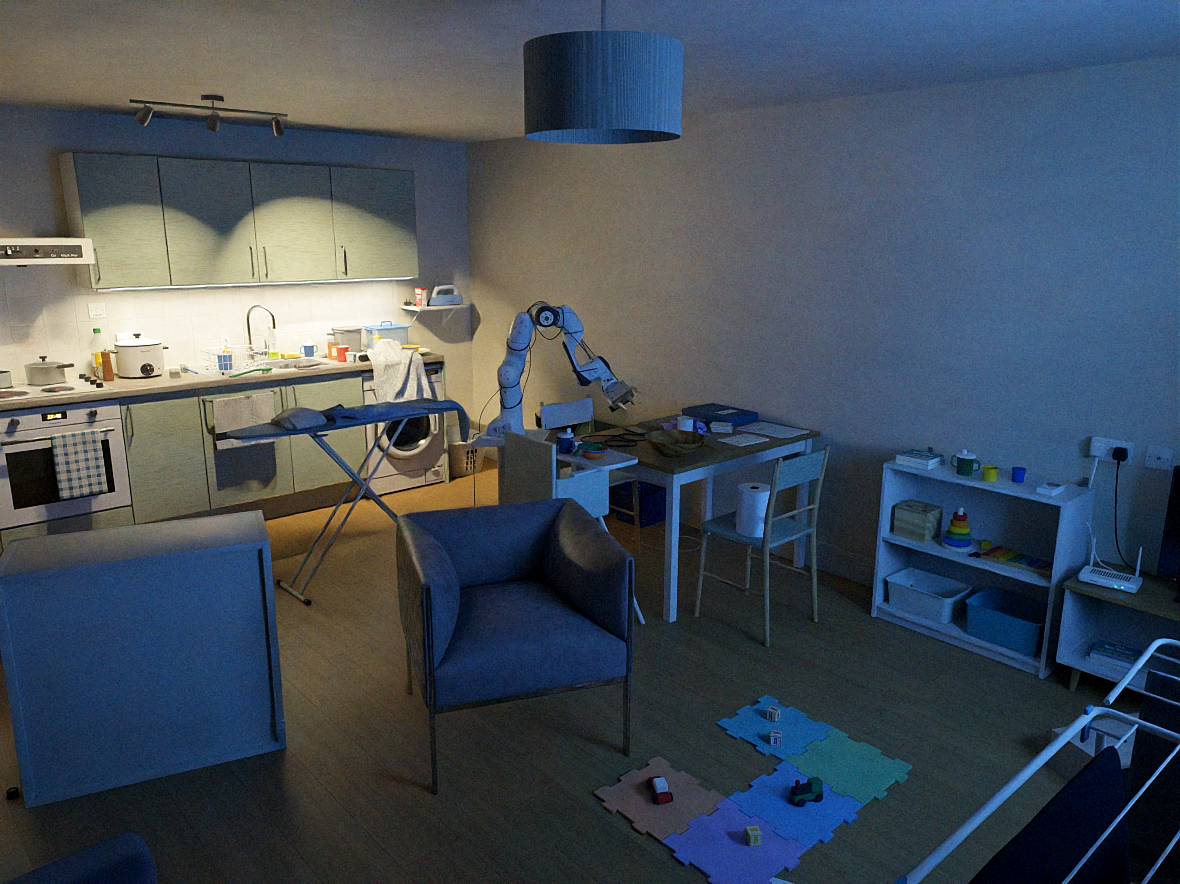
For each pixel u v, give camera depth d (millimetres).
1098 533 3591
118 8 2488
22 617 2641
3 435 4347
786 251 4496
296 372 5257
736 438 4317
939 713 3275
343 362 5596
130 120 4983
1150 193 3278
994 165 3672
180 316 5331
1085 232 3457
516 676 2791
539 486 3679
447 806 2742
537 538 3294
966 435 3936
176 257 4966
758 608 4154
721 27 2660
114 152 4958
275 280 5359
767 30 2703
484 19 2564
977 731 3162
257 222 5228
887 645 3797
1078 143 3429
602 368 4393
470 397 6859
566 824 2661
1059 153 3484
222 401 4947
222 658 2908
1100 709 1620
